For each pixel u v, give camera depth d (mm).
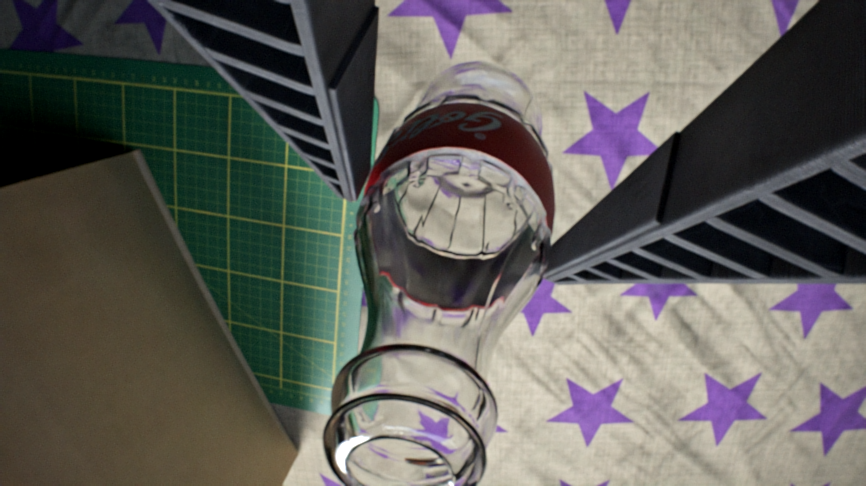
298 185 409
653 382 432
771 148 52
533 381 443
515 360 439
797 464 444
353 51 75
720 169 62
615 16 348
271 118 92
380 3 362
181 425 365
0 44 400
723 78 351
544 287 415
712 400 431
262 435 454
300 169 404
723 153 62
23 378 265
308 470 504
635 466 461
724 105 66
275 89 84
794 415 428
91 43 392
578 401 445
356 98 86
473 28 361
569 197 391
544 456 467
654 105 363
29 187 307
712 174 63
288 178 408
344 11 65
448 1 357
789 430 433
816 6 51
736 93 64
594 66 360
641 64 356
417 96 380
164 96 398
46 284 296
